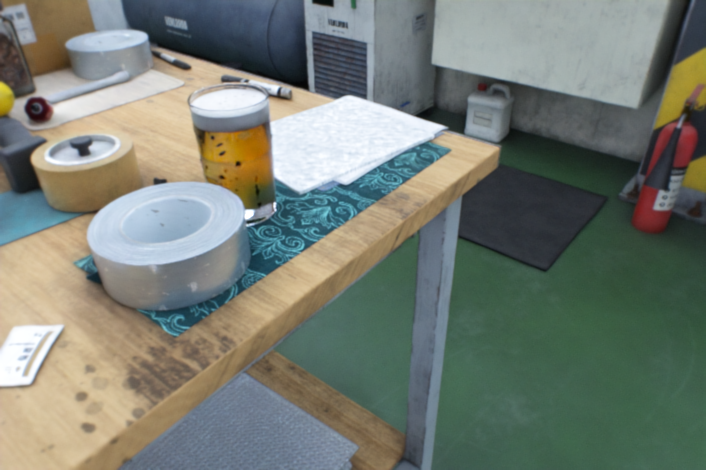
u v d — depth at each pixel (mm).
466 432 1341
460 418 1374
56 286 491
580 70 2133
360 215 581
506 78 2338
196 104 518
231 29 2872
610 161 2489
